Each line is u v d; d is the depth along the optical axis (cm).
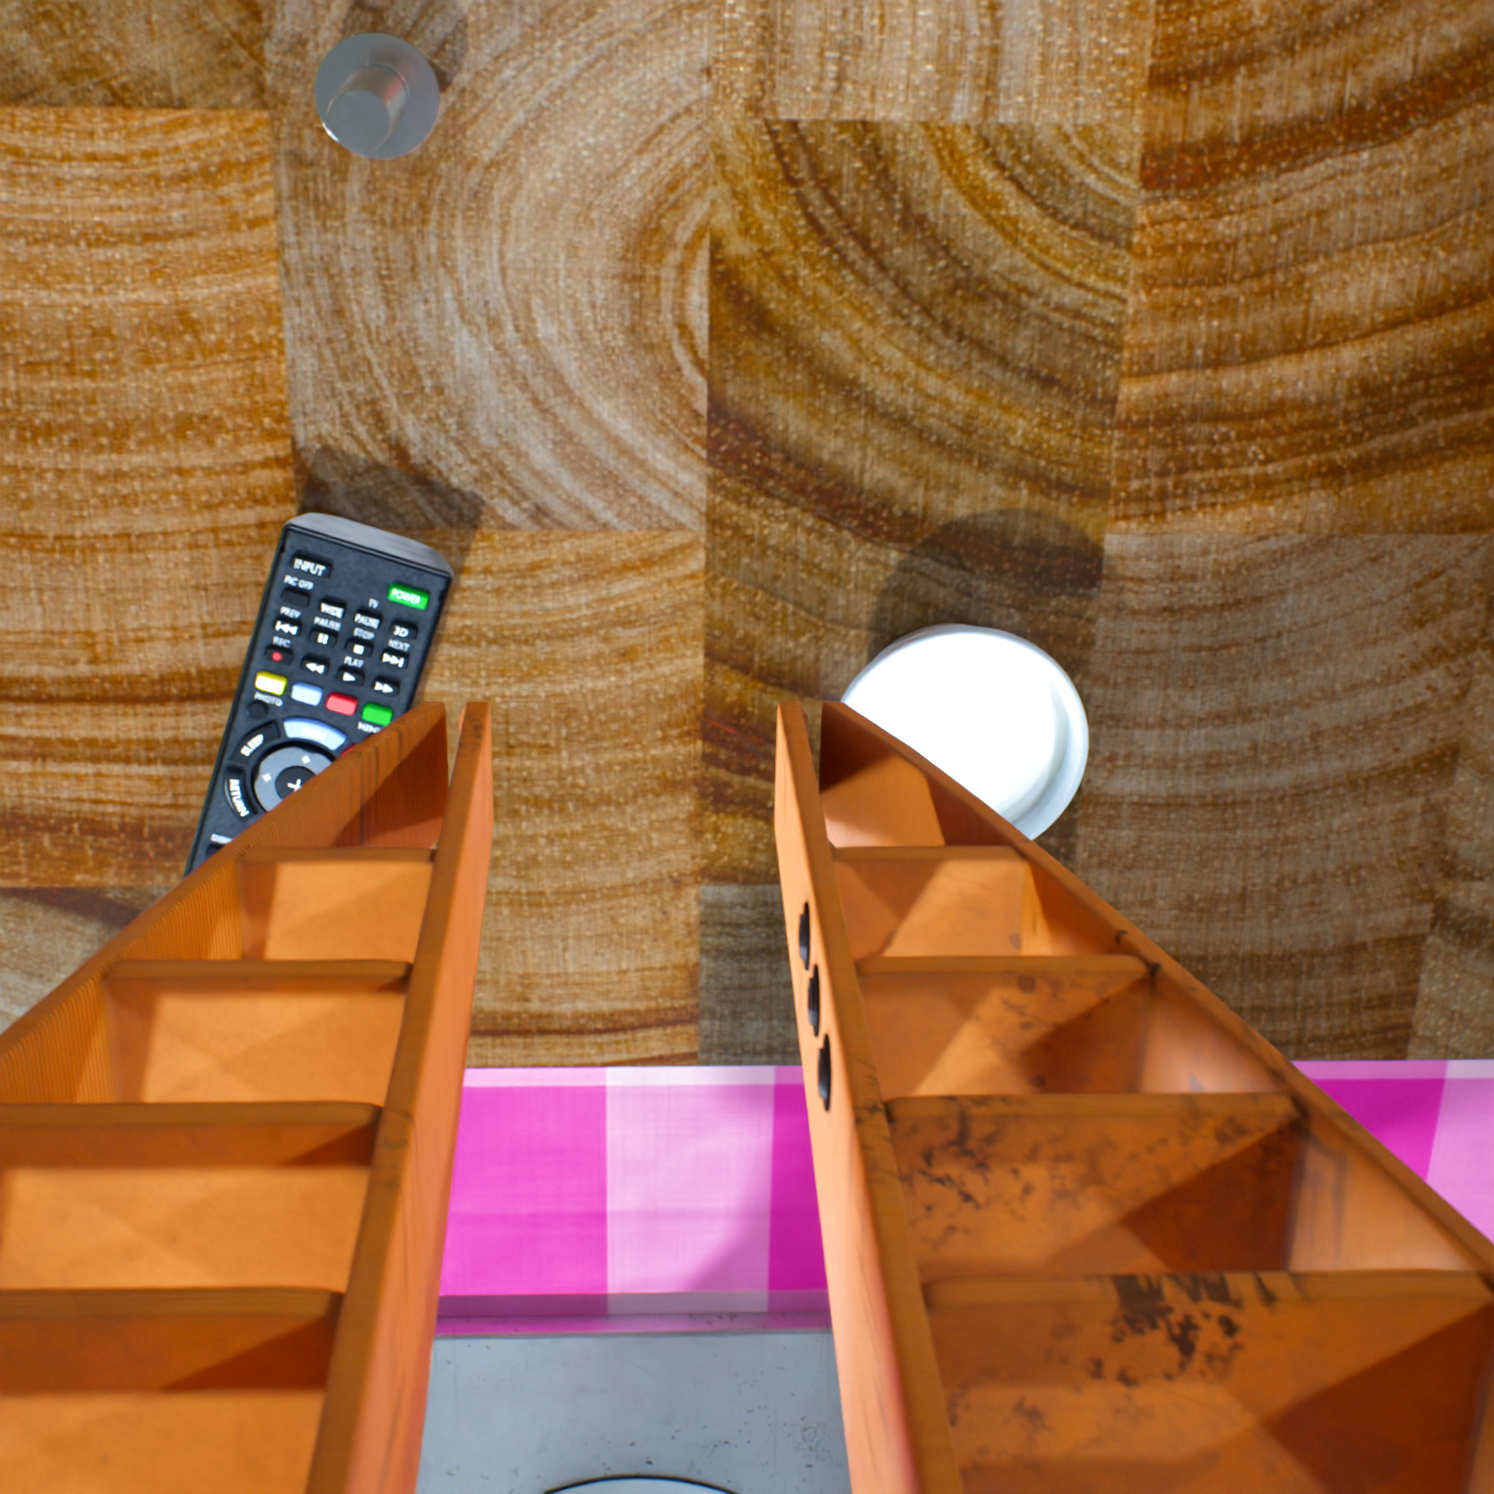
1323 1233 11.0
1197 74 58.6
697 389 61.6
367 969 12.2
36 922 67.6
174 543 62.7
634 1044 70.5
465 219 59.3
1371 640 65.8
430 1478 76.2
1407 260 61.0
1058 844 68.2
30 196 58.4
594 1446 76.0
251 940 13.8
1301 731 67.0
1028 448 62.8
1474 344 62.2
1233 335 61.7
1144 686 66.1
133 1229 10.9
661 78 58.0
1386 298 61.5
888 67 58.2
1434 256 61.0
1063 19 57.9
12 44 56.8
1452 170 60.1
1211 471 63.3
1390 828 68.6
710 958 69.3
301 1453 9.6
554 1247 73.8
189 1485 9.6
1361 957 70.5
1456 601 65.5
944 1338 9.5
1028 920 13.9
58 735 65.0
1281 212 60.3
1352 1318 9.6
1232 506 63.8
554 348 60.9
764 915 68.7
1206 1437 9.8
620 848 67.5
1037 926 13.8
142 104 57.6
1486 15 58.4
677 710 65.7
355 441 61.7
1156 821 68.1
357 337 60.5
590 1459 76.2
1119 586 64.7
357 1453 8.5
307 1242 11.0
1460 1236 9.9
